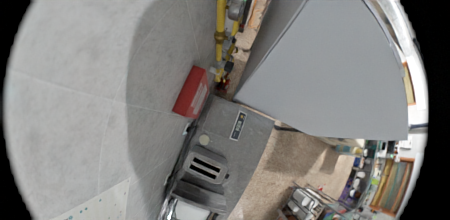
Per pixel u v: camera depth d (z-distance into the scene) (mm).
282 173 1748
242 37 2029
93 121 111
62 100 55
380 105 134
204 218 696
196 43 364
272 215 1633
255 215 1643
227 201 899
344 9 70
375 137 254
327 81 264
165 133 430
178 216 693
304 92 401
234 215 1649
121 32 105
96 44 78
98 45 82
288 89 450
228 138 888
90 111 102
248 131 975
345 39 117
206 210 706
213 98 1004
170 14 175
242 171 936
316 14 121
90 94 96
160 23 167
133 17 108
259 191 1711
